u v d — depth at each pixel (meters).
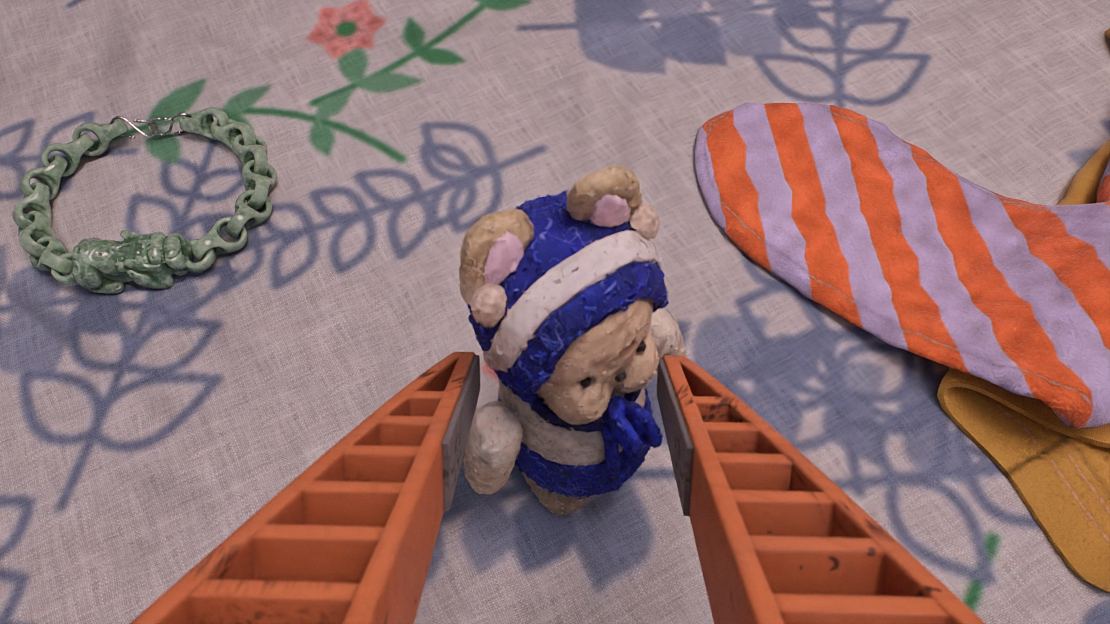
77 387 0.236
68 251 0.254
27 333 0.245
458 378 0.158
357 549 0.101
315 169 0.270
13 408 0.234
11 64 0.299
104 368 0.238
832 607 0.088
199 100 0.287
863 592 0.101
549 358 0.135
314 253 0.254
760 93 0.277
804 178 0.252
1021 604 0.197
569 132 0.273
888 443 0.217
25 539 0.215
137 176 0.272
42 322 0.247
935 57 0.281
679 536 0.208
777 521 0.112
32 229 0.252
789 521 0.112
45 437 0.229
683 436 0.134
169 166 0.273
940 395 0.219
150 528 0.215
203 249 0.245
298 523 0.112
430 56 0.292
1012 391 0.201
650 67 0.285
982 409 0.219
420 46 0.295
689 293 0.242
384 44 0.296
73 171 0.271
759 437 0.135
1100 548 0.200
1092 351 0.197
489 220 0.128
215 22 0.305
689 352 0.233
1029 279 0.219
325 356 0.237
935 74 0.278
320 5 0.307
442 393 0.150
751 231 0.243
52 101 0.290
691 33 0.292
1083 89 0.272
